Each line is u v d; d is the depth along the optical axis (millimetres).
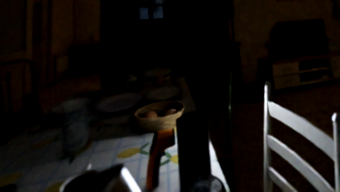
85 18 5573
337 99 2699
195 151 526
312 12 3769
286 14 3628
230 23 3345
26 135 926
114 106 1171
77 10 5549
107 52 2840
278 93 3043
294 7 3687
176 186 582
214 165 655
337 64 3254
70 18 5312
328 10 3864
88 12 5610
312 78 3211
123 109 1080
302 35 3395
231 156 1136
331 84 3264
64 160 731
